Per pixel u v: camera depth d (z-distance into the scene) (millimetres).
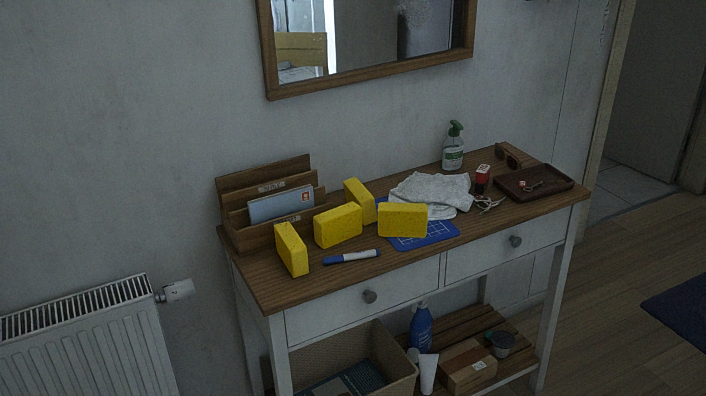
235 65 1324
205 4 1231
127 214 1370
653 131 3108
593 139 2405
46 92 1167
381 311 1429
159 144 1327
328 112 1497
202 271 1545
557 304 1794
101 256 1389
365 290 1364
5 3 1065
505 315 2305
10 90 1135
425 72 1582
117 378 1414
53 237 1312
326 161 1566
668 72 2938
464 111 1715
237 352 1740
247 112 1392
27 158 1208
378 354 1901
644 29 2971
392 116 1600
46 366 1310
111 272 1421
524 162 1725
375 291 1383
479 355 1850
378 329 1860
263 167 1445
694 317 2286
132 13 1173
